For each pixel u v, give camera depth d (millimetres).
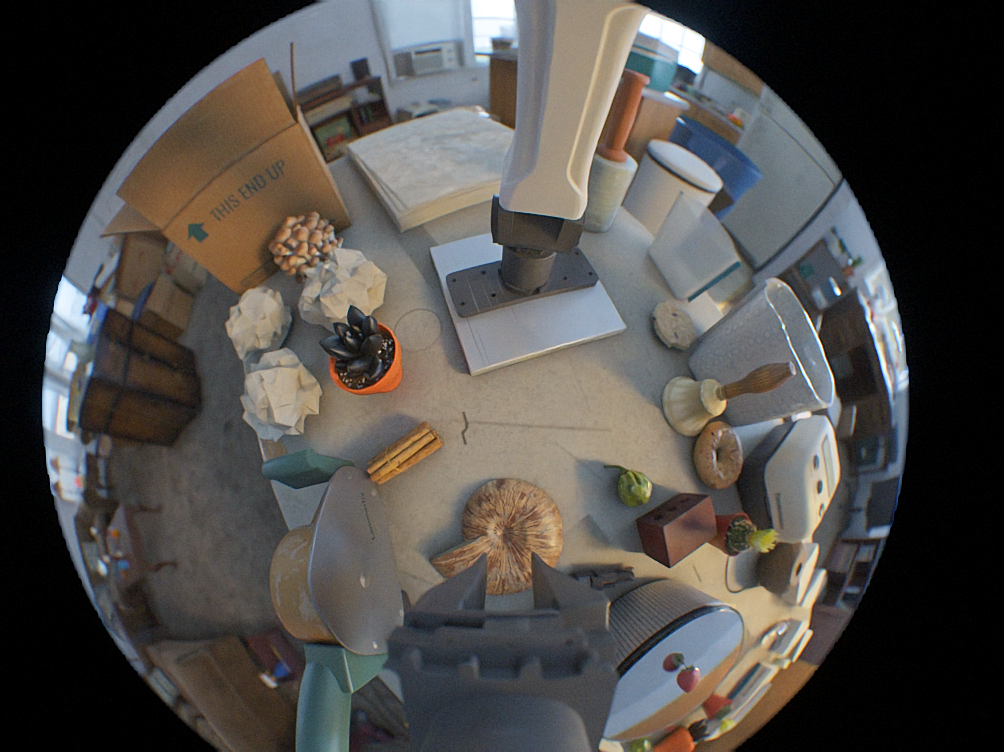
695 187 538
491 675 55
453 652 61
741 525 176
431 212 349
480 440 276
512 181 130
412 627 75
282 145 182
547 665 56
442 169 356
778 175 489
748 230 1034
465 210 365
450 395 289
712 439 234
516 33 891
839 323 623
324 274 253
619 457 263
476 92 1647
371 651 131
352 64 788
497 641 61
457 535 253
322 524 152
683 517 196
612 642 56
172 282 1299
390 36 682
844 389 790
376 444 280
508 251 239
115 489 988
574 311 292
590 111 66
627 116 161
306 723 58
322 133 1306
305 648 109
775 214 729
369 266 267
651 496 250
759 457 217
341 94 964
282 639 766
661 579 224
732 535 179
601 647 55
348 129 1402
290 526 259
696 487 247
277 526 951
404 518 259
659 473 256
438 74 1298
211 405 1125
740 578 206
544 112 73
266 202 243
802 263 938
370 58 869
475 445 275
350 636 122
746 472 222
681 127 560
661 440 265
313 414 292
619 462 262
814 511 121
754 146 494
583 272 295
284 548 145
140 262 811
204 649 453
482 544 234
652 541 214
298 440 285
